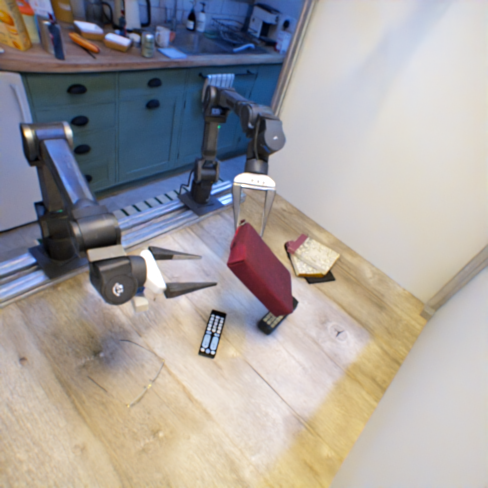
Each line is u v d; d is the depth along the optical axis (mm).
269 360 967
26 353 806
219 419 818
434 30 974
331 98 1248
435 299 1240
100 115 1865
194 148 2629
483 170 1019
